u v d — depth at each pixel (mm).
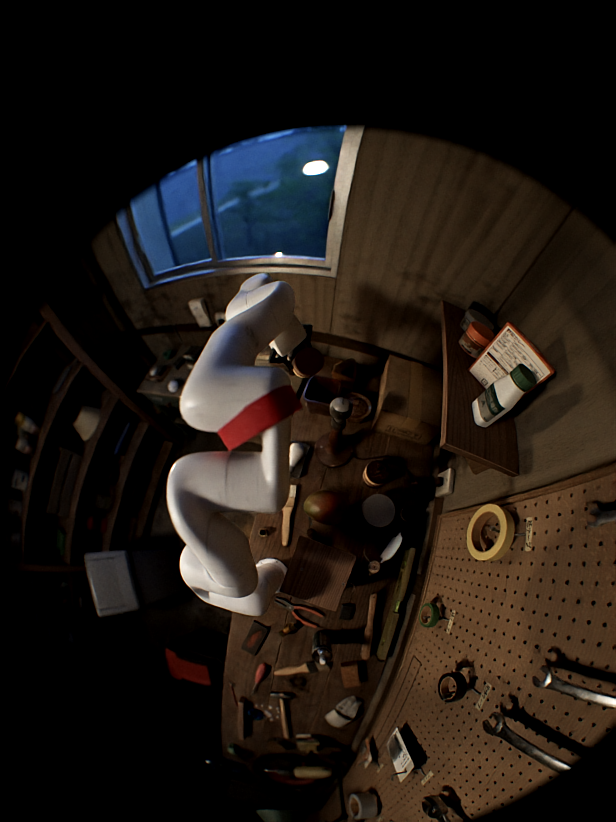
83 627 412
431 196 179
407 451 859
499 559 331
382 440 854
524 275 302
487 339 374
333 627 657
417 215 257
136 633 980
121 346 753
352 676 583
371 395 903
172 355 879
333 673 605
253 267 494
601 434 177
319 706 551
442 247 341
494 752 90
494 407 319
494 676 209
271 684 556
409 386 752
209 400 193
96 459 862
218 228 312
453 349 435
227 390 196
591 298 122
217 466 238
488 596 321
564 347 239
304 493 760
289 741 461
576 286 145
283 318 279
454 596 422
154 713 698
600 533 145
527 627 206
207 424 212
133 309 546
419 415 721
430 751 187
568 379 243
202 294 587
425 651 426
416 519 795
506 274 336
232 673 540
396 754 215
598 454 183
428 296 535
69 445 571
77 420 508
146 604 727
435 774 122
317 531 735
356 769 300
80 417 522
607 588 108
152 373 809
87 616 486
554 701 86
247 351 238
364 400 810
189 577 295
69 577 435
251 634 595
